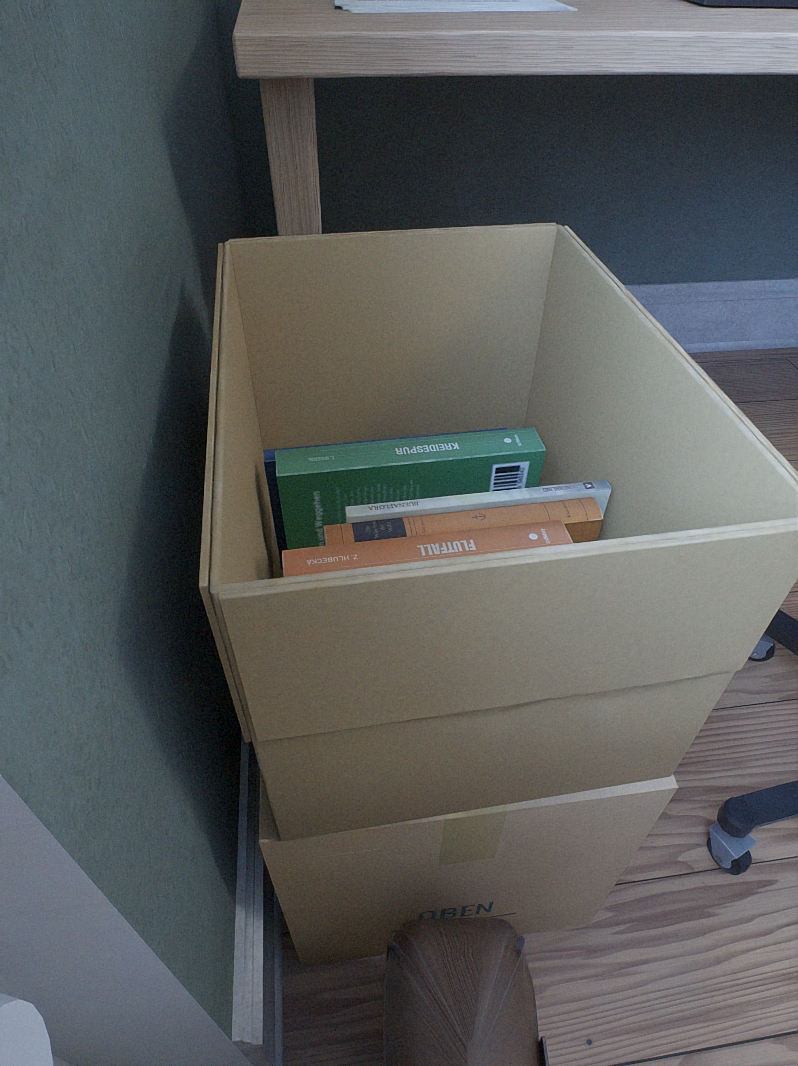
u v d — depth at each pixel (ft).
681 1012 2.255
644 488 1.660
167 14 2.093
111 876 0.998
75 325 1.051
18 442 0.818
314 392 2.245
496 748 1.437
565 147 4.311
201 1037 1.656
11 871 0.870
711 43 1.788
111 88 1.371
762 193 4.687
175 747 1.439
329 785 1.424
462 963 1.529
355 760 1.369
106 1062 1.714
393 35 1.685
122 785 1.083
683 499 1.492
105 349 1.193
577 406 2.004
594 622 1.150
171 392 1.706
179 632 1.569
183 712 1.539
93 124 1.229
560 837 1.816
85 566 1.007
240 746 2.312
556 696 1.300
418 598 1.026
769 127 4.389
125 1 1.551
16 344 0.835
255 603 0.971
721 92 4.206
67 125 1.087
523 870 1.953
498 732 1.390
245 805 2.177
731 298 5.156
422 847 1.733
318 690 1.149
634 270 4.961
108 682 1.062
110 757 1.040
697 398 1.397
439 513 1.730
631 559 1.049
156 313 1.613
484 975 1.507
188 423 1.893
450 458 1.833
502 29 1.728
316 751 1.318
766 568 1.128
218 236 2.906
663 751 1.594
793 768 2.890
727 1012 2.256
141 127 1.614
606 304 1.748
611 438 1.807
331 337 2.119
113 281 1.277
